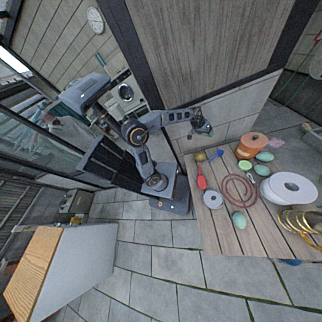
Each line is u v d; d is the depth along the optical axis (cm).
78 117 114.7
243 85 38.7
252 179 48.1
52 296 60.4
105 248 109.2
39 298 55.1
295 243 31.4
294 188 35.8
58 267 68.5
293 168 82.2
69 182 152.3
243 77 36.1
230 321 56.1
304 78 89.3
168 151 171.2
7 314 96.4
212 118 54.1
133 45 28.4
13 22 116.9
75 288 73.0
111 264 109.1
